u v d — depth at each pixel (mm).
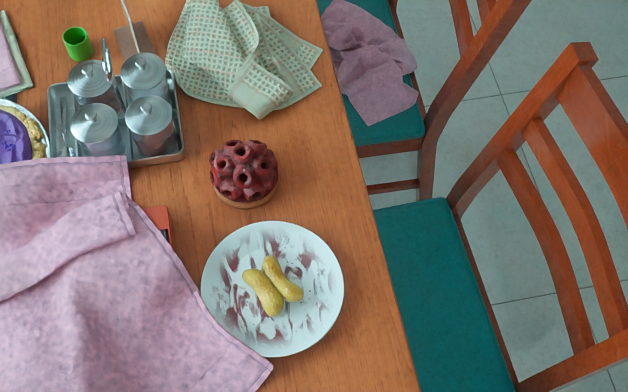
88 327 871
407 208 1346
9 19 1146
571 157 1931
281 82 1058
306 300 941
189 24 1102
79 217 915
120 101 1000
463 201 1321
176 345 914
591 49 966
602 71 2063
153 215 934
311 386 900
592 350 990
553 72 1006
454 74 1286
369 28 1521
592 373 1012
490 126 1968
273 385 899
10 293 896
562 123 1979
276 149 1053
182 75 1098
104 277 889
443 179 1889
